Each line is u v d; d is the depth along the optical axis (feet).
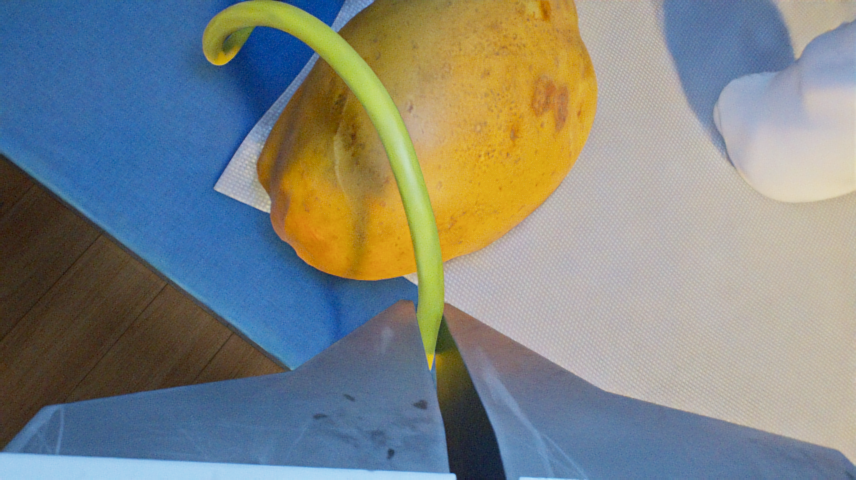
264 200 0.597
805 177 0.597
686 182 0.692
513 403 0.190
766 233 0.697
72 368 3.120
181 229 0.581
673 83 0.718
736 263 0.679
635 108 0.701
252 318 0.578
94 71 0.598
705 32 0.742
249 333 0.585
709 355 0.652
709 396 0.642
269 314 0.579
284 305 0.584
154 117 0.599
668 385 0.636
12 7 0.596
